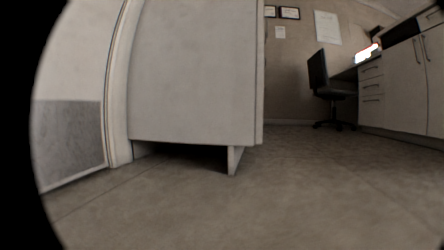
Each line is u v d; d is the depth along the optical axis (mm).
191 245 138
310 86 1767
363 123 1230
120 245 101
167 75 348
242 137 355
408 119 643
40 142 86
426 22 315
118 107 335
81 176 198
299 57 1929
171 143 665
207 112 353
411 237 91
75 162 185
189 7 324
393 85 767
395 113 771
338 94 1471
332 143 785
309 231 168
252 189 297
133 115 365
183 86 349
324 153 577
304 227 177
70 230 68
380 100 971
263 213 216
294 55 1929
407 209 150
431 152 425
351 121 1949
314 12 1817
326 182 316
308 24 1859
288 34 1897
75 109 188
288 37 1903
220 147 669
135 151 419
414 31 440
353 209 200
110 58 278
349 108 1931
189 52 339
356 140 873
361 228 150
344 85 1900
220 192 279
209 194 268
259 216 208
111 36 258
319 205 228
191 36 334
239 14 322
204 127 357
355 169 379
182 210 207
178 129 361
